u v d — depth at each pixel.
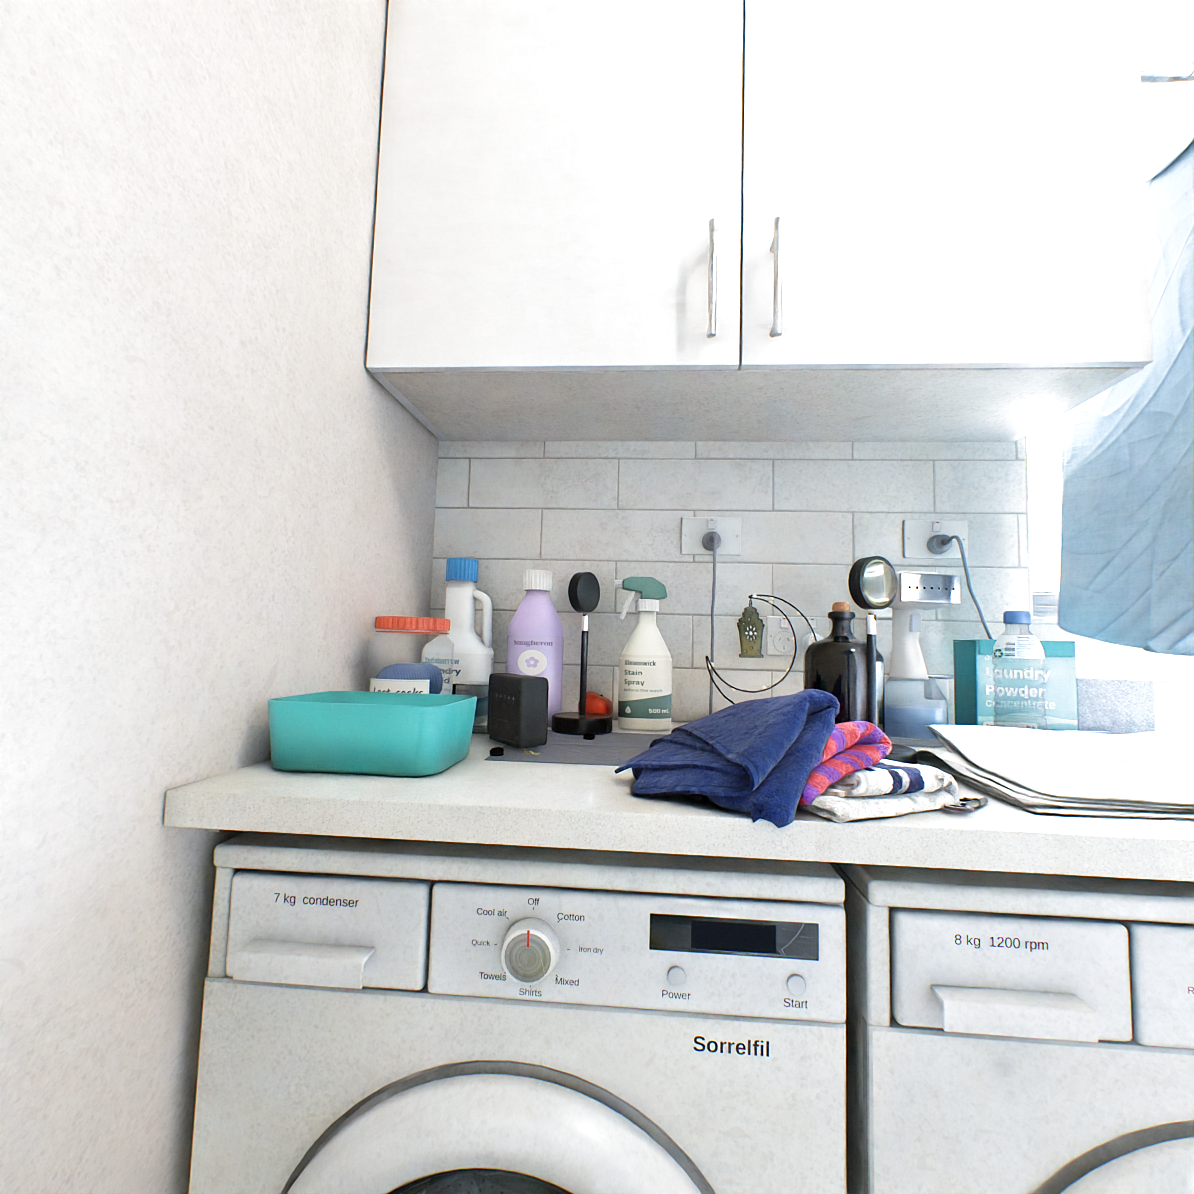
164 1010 0.574
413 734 0.640
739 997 0.546
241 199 0.655
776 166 0.906
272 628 0.724
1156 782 0.635
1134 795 0.587
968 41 0.900
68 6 0.461
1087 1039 0.499
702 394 0.990
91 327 0.486
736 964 0.549
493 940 0.567
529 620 1.063
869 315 0.877
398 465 1.067
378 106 0.964
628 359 0.898
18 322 0.430
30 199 0.437
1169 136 1.205
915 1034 0.537
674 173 0.917
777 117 0.912
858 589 0.754
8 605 0.428
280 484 0.734
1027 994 0.524
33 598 0.445
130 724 0.530
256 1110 0.574
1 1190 0.431
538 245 0.924
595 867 0.569
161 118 0.549
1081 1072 0.524
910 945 0.539
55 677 0.462
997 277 0.868
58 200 0.457
